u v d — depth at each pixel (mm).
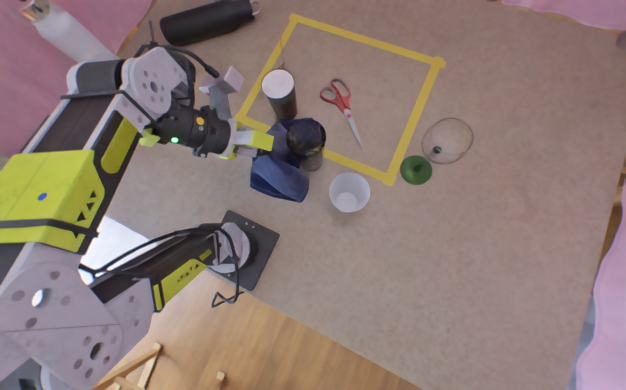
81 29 518
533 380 465
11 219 160
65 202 165
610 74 581
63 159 183
